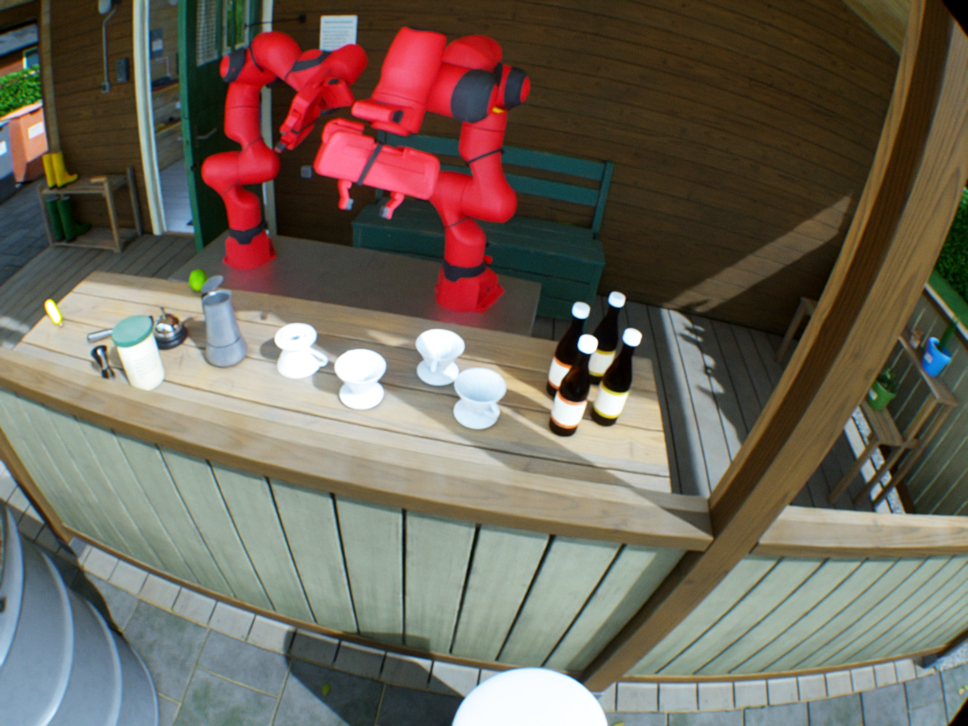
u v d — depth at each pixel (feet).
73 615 2.908
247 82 4.262
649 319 10.133
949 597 3.112
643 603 3.243
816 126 7.412
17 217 11.932
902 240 1.355
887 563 2.747
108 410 2.711
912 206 1.268
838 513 2.655
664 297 10.330
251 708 4.047
